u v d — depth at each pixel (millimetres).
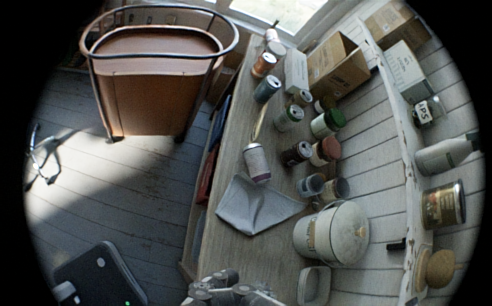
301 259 714
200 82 899
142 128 1161
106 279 847
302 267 708
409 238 341
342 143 893
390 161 629
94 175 1159
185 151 1505
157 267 1225
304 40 1352
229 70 1600
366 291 563
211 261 584
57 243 896
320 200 803
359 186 746
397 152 605
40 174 841
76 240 990
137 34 777
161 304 1158
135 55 575
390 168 624
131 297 886
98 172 1178
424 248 361
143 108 961
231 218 634
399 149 598
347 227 551
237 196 662
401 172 576
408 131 435
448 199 297
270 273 652
